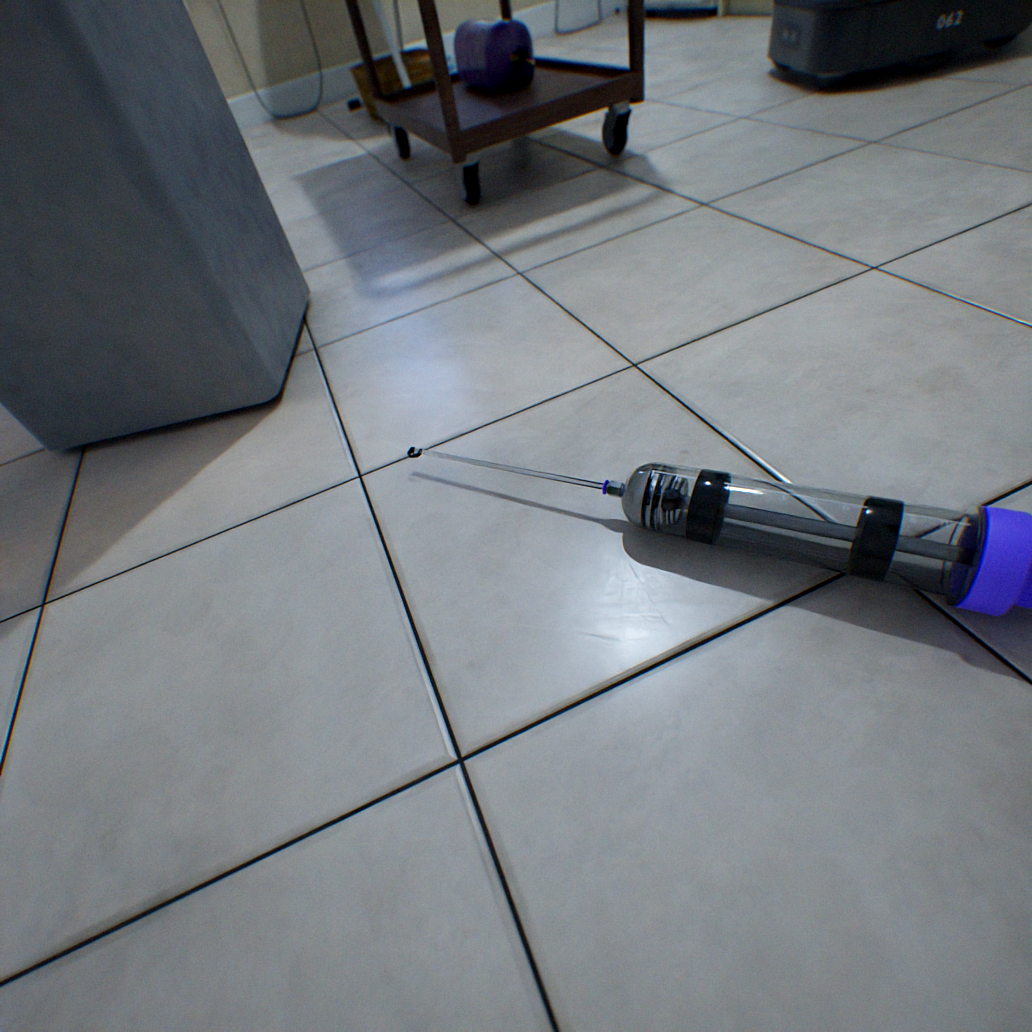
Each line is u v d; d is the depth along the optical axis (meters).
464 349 0.795
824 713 0.372
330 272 1.106
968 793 0.327
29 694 0.515
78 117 0.536
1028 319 0.605
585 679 0.421
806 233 0.836
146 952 0.353
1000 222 0.752
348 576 0.539
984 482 0.473
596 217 1.036
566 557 0.504
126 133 0.556
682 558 0.479
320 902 0.353
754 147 1.128
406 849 0.365
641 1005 0.292
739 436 0.567
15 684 0.527
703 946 0.303
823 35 1.217
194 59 0.733
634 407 0.632
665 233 0.931
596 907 0.324
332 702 0.449
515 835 0.358
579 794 0.367
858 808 0.332
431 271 1.011
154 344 0.698
